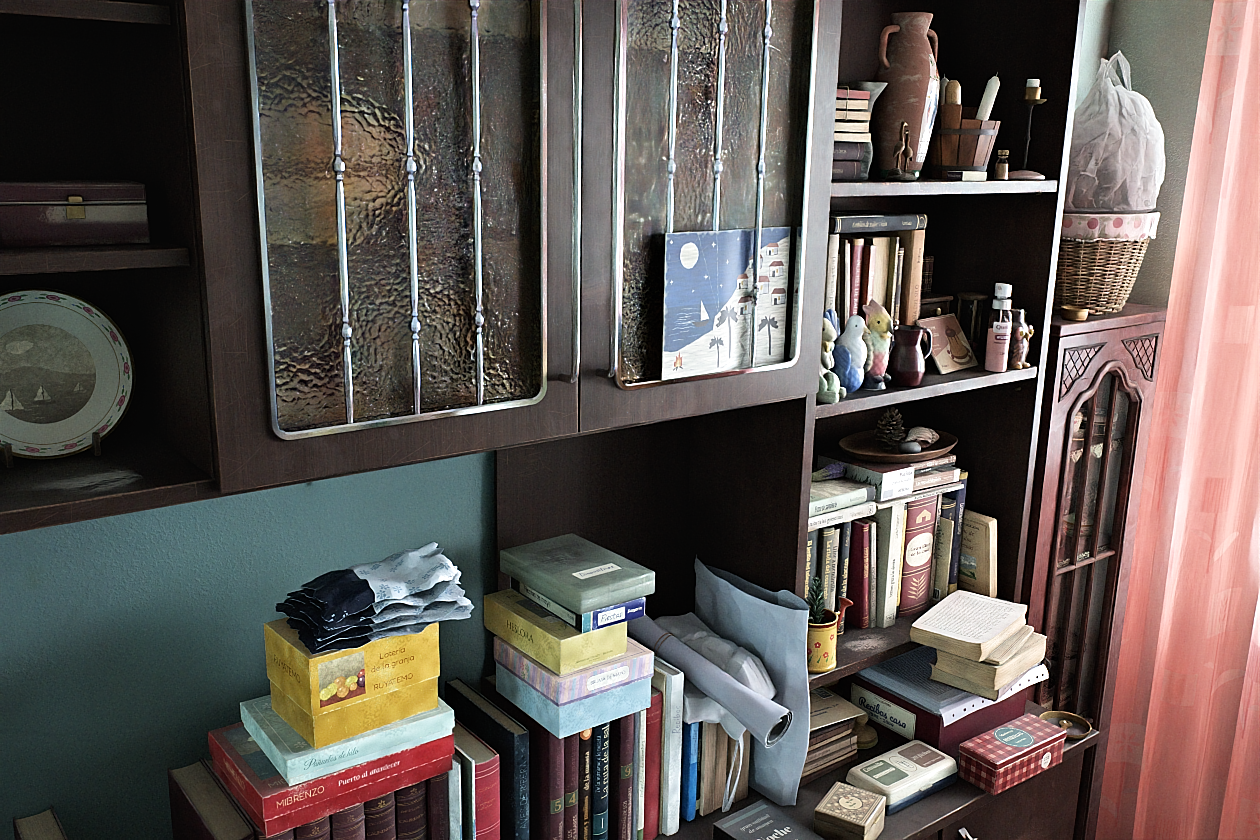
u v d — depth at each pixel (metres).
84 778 1.421
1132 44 2.426
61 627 1.366
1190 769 2.397
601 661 1.540
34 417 1.213
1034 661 1.995
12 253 1.028
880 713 2.053
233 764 1.337
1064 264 2.206
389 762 1.362
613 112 1.313
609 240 1.384
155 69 1.123
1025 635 1.999
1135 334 2.326
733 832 1.709
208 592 1.470
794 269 1.598
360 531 1.587
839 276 1.847
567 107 1.308
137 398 1.349
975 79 2.082
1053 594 2.322
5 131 1.210
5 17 1.017
